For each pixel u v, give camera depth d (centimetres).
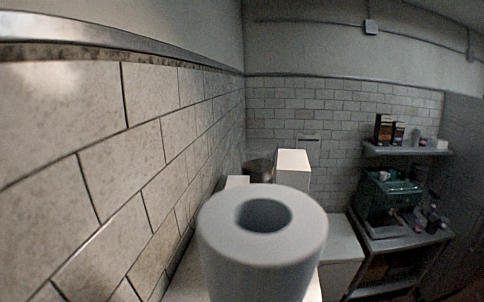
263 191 15.3
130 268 20.2
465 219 78.0
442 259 92.1
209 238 10.6
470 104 78.6
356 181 151.7
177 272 31.4
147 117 25.1
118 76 18.8
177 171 34.9
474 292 68.9
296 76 136.5
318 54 127.7
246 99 148.6
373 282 129.5
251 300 9.6
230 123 88.1
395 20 103.3
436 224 92.0
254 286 9.1
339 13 113.7
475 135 75.5
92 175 15.8
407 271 122.7
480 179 68.6
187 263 33.6
